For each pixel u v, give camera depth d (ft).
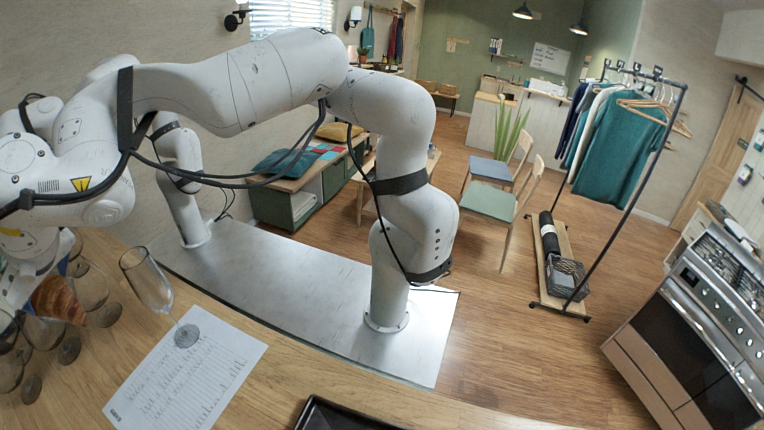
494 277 6.303
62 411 0.854
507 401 4.009
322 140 8.346
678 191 8.369
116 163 0.599
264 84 0.748
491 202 6.128
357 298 2.598
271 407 1.273
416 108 1.083
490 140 12.550
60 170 0.447
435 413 1.333
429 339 2.304
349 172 9.301
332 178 7.821
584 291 5.173
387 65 9.912
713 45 4.768
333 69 0.860
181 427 1.076
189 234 2.804
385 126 1.119
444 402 1.384
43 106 0.822
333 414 1.278
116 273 1.791
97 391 1.055
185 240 2.847
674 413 2.802
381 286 2.027
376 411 1.326
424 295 2.688
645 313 3.553
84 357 1.183
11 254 0.405
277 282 2.653
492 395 4.098
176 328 1.537
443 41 15.897
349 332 2.301
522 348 4.829
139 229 3.922
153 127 2.107
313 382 1.420
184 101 0.717
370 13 9.229
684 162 7.679
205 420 1.141
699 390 2.459
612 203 4.925
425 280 1.640
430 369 2.083
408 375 2.033
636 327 3.717
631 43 6.731
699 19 4.569
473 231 7.660
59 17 1.459
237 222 3.339
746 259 2.637
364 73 1.123
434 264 1.611
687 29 5.058
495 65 15.710
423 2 14.486
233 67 0.685
